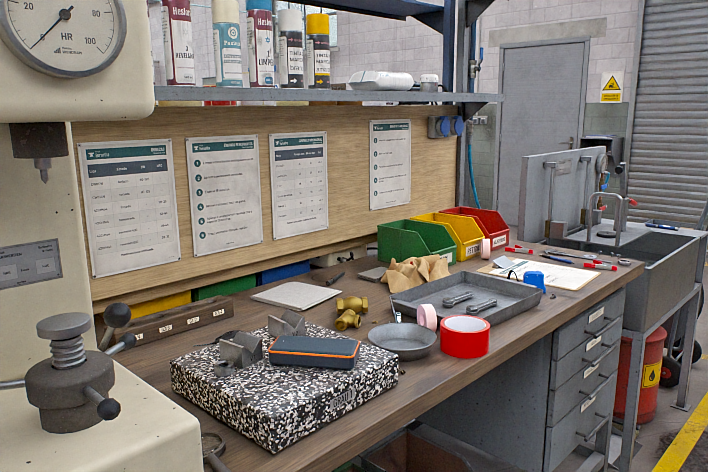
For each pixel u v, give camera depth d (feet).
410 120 6.630
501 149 22.061
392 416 3.160
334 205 5.955
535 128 20.943
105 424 2.282
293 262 5.873
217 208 4.904
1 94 1.702
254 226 5.220
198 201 4.759
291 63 4.770
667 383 9.368
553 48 19.982
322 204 5.804
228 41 4.295
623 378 8.177
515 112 21.394
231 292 5.577
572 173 8.216
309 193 5.653
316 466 2.760
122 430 2.238
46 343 2.714
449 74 7.341
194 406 3.239
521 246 6.695
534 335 4.367
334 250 6.287
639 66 18.022
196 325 4.394
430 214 6.891
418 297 4.977
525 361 5.242
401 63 24.752
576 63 19.511
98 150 4.104
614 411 8.332
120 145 4.215
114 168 4.207
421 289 5.005
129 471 2.123
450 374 3.599
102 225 4.205
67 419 2.208
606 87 18.926
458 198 7.550
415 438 6.021
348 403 3.121
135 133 4.300
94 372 2.228
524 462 5.434
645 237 8.350
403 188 6.726
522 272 5.761
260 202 5.231
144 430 2.237
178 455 2.270
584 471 6.339
